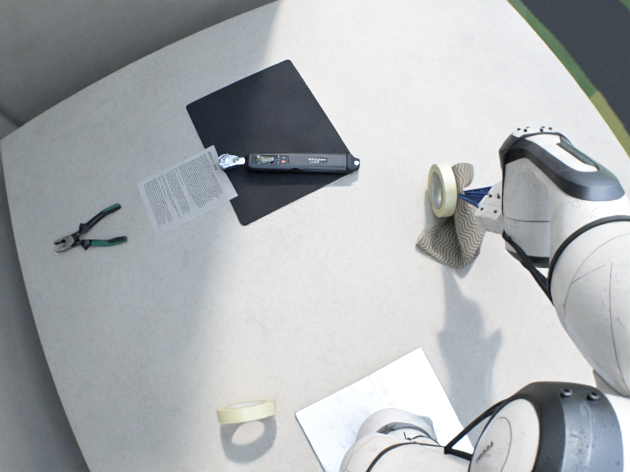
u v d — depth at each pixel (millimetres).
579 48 9175
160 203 925
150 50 1355
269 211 913
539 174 399
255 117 980
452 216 907
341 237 898
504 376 809
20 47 1035
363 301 860
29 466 720
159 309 858
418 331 840
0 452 662
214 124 977
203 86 1014
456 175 807
